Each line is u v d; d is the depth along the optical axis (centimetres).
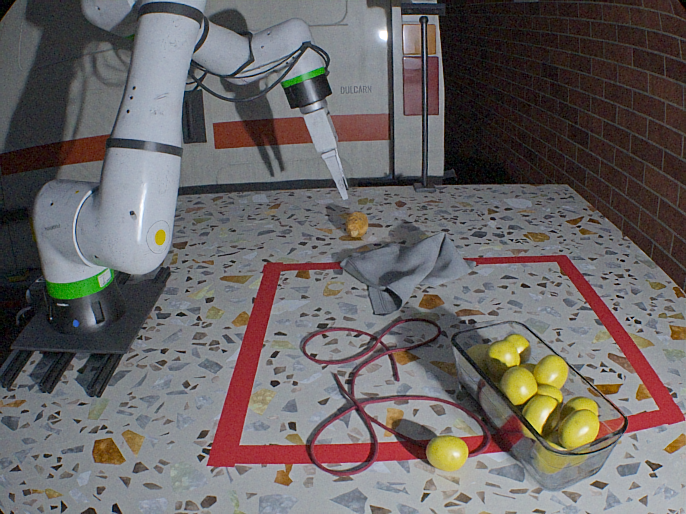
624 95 169.8
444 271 113.2
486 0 317.5
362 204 157.5
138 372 86.1
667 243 151.9
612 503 56.3
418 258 115.1
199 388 82.3
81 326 91.2
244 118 203.8
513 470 64.3
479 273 115.0
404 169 213.9
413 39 193.0
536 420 60.4
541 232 134.7
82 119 199.9
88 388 78.7
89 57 190.1
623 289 105.5
